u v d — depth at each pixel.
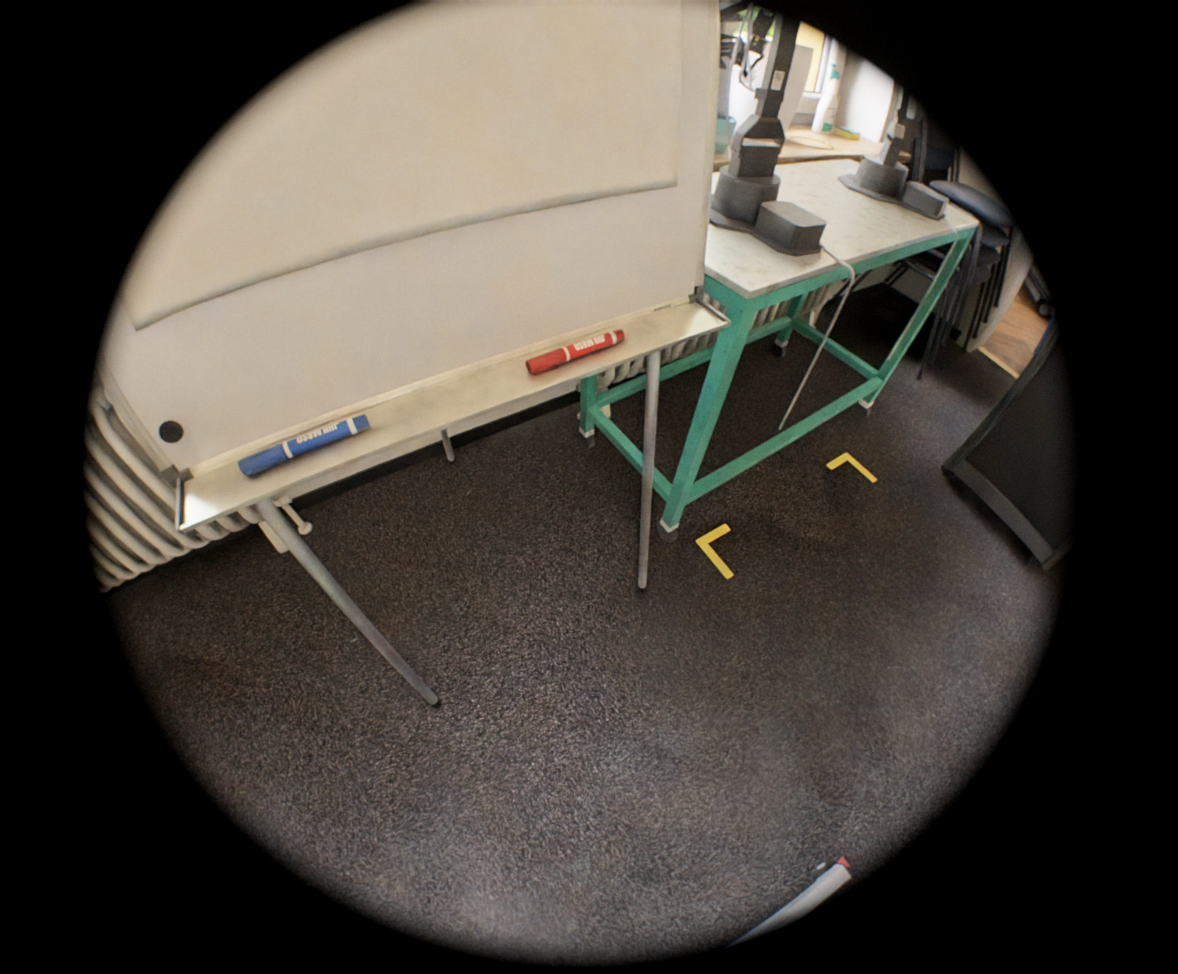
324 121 0.302
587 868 0.807
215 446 0.407
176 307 0.319
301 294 0.375
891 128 0.924
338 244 0.364
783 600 1.190
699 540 1.306
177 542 1.058
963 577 1.227
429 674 1.052
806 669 1.071
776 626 1.143
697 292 0.610
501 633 1.122
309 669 1.042
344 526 1.311
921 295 2.128
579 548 1.282
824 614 1.163
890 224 0.895
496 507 1.367
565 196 0.442
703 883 0.786
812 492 1.426
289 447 0.413
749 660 1.087
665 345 0.546
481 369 0.512
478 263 0.443
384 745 0.944
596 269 0.516
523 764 0.934
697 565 1.255
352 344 0.425
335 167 0.327
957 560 1.265
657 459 1.503
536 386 0.497
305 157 0.311
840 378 1.810
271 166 0.301
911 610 1.165
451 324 0.467
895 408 1.703
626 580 1.222
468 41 0.314
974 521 1.358
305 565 0.583
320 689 1.013
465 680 1.047
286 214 0.329
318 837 0.807
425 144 0.351
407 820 0.850
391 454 1.392
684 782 0.915
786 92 1.103
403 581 1.205
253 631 1.093
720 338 0.755
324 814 0.840
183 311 0.328
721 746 0.961
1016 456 1.190
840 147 1.311
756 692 1.037
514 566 1.242
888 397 1.744
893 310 2.205
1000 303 1.769
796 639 1.120
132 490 0.846
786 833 0.841
